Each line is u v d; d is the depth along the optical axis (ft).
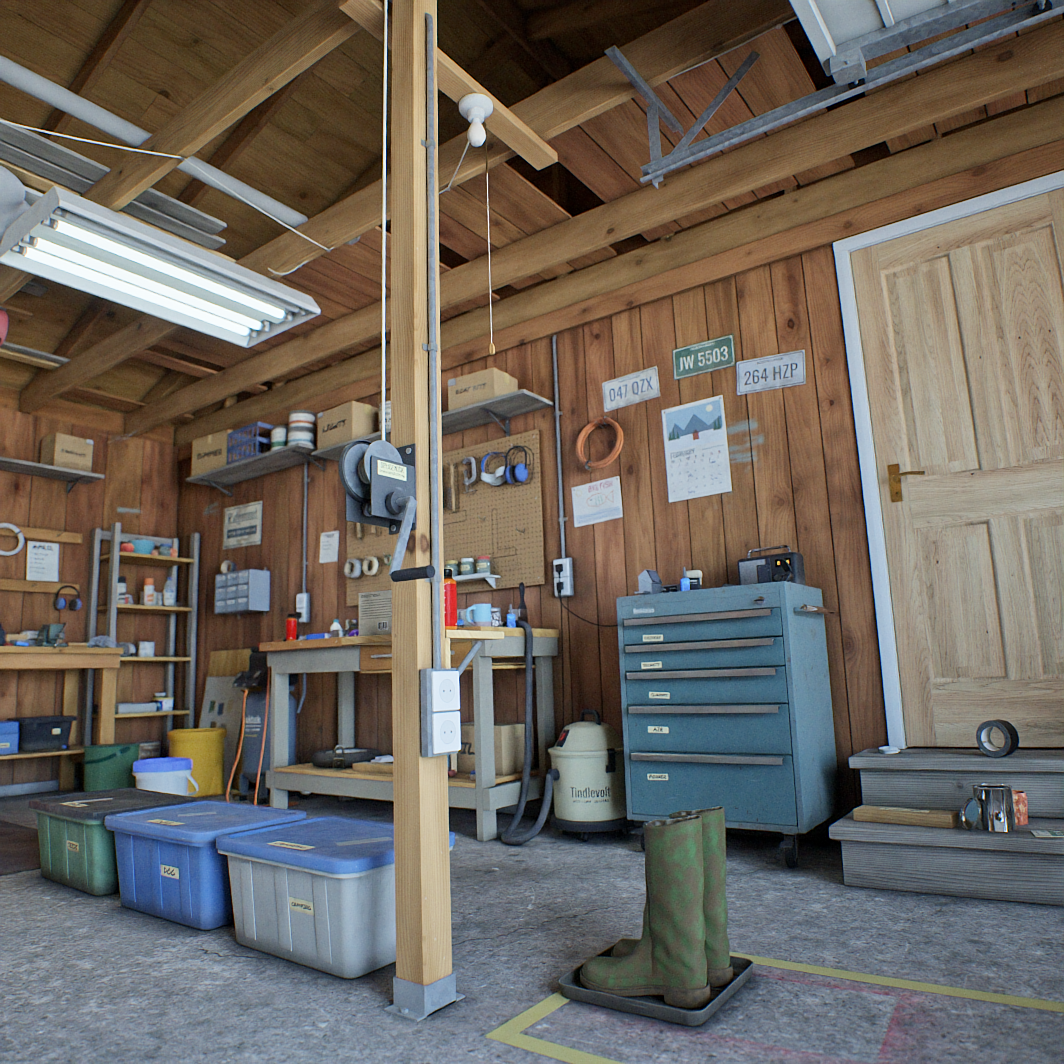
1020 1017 4.681
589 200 13.668
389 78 13.341
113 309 16.274
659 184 10.794
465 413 13.425
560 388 13.157
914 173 10.116
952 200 9.727
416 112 6.345
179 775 13.788
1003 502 9.091
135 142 9.555
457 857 9.806
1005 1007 4.838
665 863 5.271
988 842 7.073
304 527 16.680
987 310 9.422
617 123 9.616
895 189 10.244
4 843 11.004
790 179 10.839
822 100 7.153
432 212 6.252
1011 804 7.296
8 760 16.034
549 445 13.158
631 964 5.352
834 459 10.334
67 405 18.233
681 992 5.108
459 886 8.439
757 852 9.440
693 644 9.417
